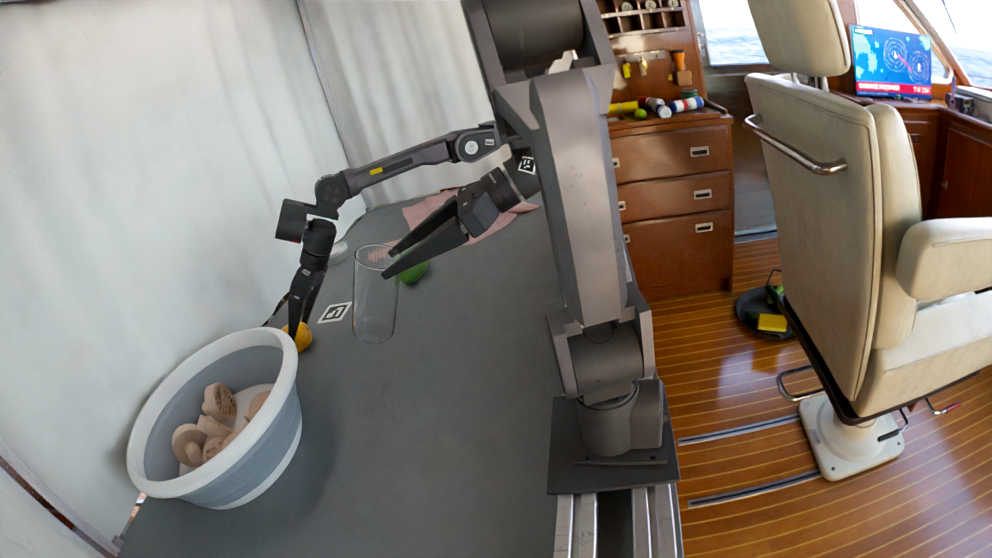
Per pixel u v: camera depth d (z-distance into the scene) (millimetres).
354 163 1489
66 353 421
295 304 716
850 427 959
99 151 511
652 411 362
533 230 1034
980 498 512
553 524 395
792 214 780
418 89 1358
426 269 1002
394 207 1530
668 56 1759
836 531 773
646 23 1679
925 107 1159
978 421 700
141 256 629
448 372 661
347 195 716
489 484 462
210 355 685
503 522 412
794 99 551
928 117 1195
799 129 587
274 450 506
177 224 749
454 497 455
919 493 684
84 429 430
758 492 1019
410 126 1422
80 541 312
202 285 815
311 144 1273
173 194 735
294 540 425
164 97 678
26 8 261
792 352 1441
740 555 871
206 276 828
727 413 1330
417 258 531
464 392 613
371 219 1484
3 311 301
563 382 342
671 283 1899
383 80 1348
